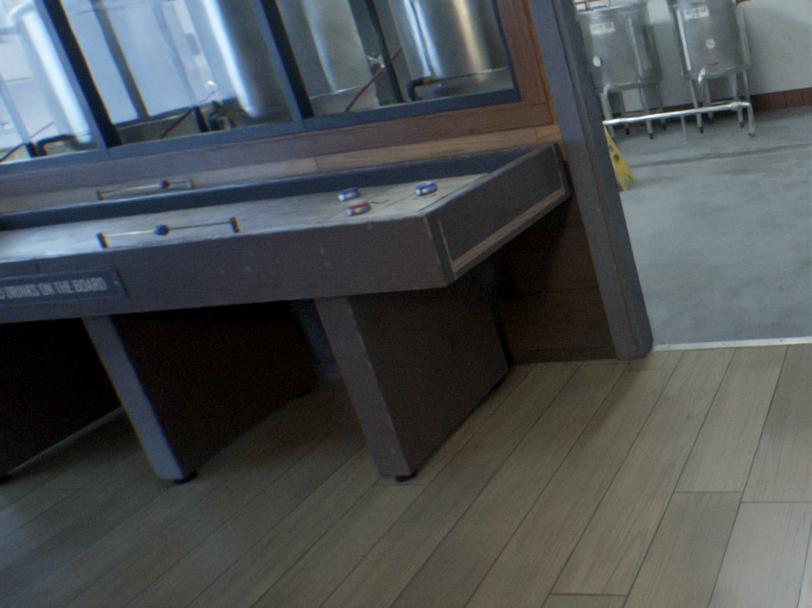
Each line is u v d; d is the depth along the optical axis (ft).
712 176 15.423
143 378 6.986
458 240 5.847
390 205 6.662
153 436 7.144
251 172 8.490
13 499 7.624
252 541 6.304
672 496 5.958
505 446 7.050
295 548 6.120
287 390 8.474
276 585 5.731
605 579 5.227
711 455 6.387
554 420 7.348
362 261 5.730
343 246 5.718
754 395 7.179
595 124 7.635
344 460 7.286
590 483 6.294
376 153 8.092
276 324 8.420
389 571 5.671
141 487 7.433
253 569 5.956
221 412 7.691
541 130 7.635
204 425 7.505
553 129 7.606
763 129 19.125
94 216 8.856
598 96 22.532
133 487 7.459
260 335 8.212
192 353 7.459
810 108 20.806
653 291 10.070
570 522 5.863
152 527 6.742
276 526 6.448
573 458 6.681
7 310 6.636
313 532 6.283
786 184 13.948
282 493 6.917
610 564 5.357
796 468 6.035
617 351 8.296
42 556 6.597
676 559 5.297
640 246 11.940
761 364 7.723
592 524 5.798
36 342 8.345
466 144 7.849
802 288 9.361
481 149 7.835
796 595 4.820
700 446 6.537
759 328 8.508
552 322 8.370
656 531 5.604
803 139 17.282
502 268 8.267
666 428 6.891
